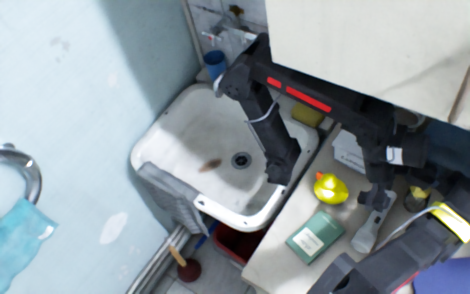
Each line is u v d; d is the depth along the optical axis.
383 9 0.465
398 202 1.002
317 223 0.989
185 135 1.460
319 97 0.719
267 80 0.748
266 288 0.935
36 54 0.948
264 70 0.728
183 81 1.453
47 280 1.275
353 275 0.517
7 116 0.948
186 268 1.815
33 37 0.925
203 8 1.261
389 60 0.516
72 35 1.007
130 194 1.455
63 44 0.996
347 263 0.516
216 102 1.432
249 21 1.191
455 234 0.683
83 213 1.291
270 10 0.565
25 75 0.945
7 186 1.022
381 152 0.757
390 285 0.518
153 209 1.618
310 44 0.572
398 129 0.745
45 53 0.966
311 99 0.733
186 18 1.310
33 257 1.048
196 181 1.410
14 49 0.900
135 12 1.145
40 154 1.067
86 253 1.381
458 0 0.409
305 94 0.728
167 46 1.310
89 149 1.204
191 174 1.428
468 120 0.520
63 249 1.280
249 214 1.314
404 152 0.733
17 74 0.928
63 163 1.143
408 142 0.731
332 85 0.728
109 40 1.108
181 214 1.298
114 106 1.220
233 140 1.483
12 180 1.027
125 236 1.531
